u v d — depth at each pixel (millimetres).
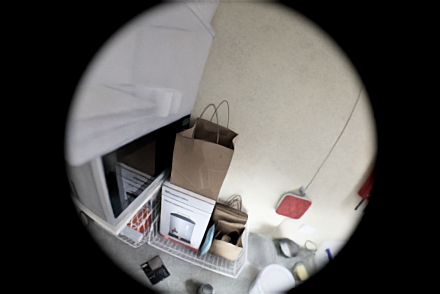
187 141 498
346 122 592
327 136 639
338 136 626
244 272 736
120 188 353
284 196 786
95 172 280
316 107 602
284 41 527
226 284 658
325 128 627
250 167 798
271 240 973
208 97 692
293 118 645
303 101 605
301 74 564
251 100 655
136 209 463
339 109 579
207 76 653
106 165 285
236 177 845
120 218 389
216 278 677
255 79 615
